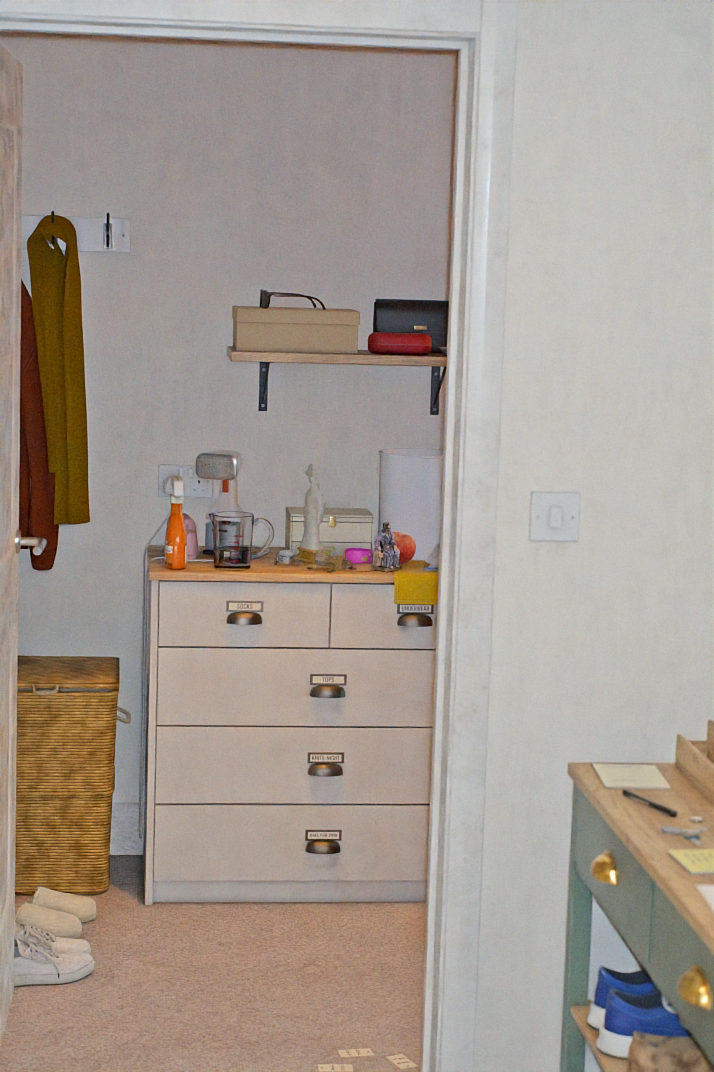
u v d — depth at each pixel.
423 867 5.436
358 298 5.667
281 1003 4.720
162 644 5.280
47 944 4.901
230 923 5.250
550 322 3.607
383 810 5.403
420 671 5.362
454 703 3.673
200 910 5.342
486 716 3.676
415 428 5.733
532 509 3.641
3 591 4.228
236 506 5.554
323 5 3.475
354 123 5.600
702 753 3.587
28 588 5.679
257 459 5.698
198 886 5.398
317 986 4.833
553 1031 3.789
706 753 3.588
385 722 5.371
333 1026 4.594
